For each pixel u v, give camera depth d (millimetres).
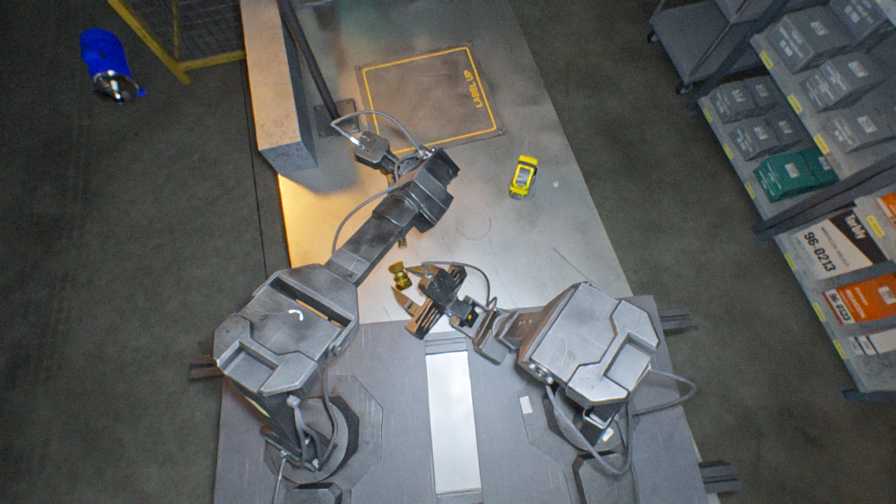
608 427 586
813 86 1502
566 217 895
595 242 876
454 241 879
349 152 954
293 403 391
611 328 354
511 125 975
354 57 1046
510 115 984
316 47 1058
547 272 855
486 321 618
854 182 1409
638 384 388
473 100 996
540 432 704
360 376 745
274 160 875
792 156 1748
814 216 1580
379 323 776
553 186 921
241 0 966
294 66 965
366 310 832
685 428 712
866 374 1568
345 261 436
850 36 1496
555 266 859
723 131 1931
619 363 353
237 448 707
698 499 677
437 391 779
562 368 348
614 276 851
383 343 764
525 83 1015
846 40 1483
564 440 699
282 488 687
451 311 667
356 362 753
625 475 641
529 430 705
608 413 470
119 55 2118
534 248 872
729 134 1916
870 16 1423
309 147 900
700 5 2145
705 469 696
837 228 1542
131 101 2106
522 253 869
